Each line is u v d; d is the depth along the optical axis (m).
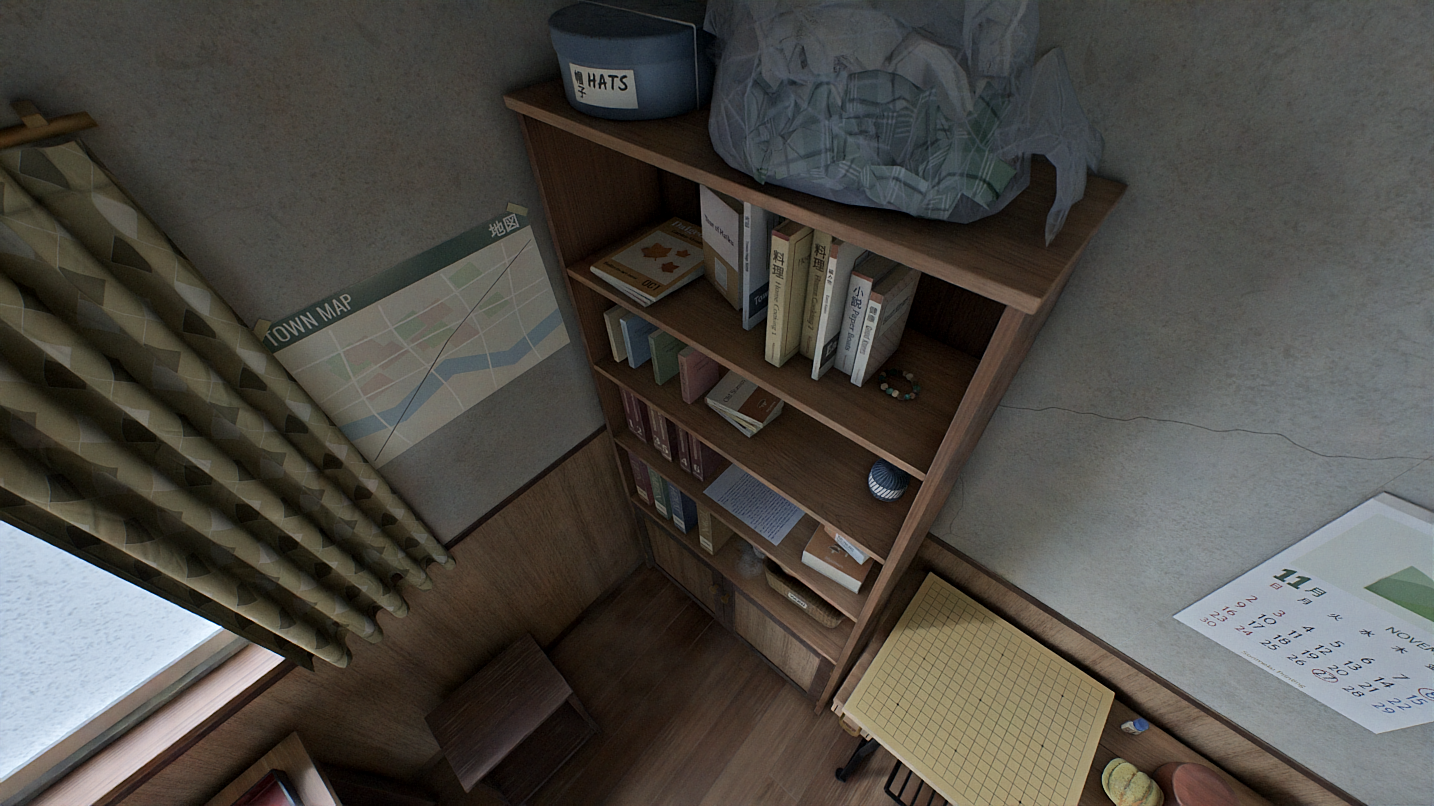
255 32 0.652
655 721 1.859
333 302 0.863
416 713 1.565
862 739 1.788
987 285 0.528
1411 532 0.677
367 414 1.000
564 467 1.533
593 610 2.121
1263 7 0.512
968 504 1.184
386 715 1.466
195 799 1.124
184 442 0.736
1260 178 0.582
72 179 0.558
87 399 0.683
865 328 0.804
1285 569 0.808
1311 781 1.010
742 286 0.991
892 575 1.038
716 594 1.816
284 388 0.802
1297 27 0.506
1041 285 0.517
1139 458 0.861
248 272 0.761
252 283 0.771
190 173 0.668
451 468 1.220
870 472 1.053
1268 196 0.586
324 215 0.797
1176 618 0.993
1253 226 0.609
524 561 1.608
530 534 1.565
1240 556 0.846
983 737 1.136
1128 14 0.575
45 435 0.674
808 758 1.782
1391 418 0.628
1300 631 0.850
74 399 0.671
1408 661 0.770
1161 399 0.785
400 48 0.769
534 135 0.934
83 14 0.552
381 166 0.823
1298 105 0.534
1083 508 0.989
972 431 0.774
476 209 0.970
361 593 1.167
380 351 0.961
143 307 0.643
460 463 1.233
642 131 0.778
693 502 1.641
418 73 0.801
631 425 1.548
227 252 0.733
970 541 1.254
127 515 0.756
